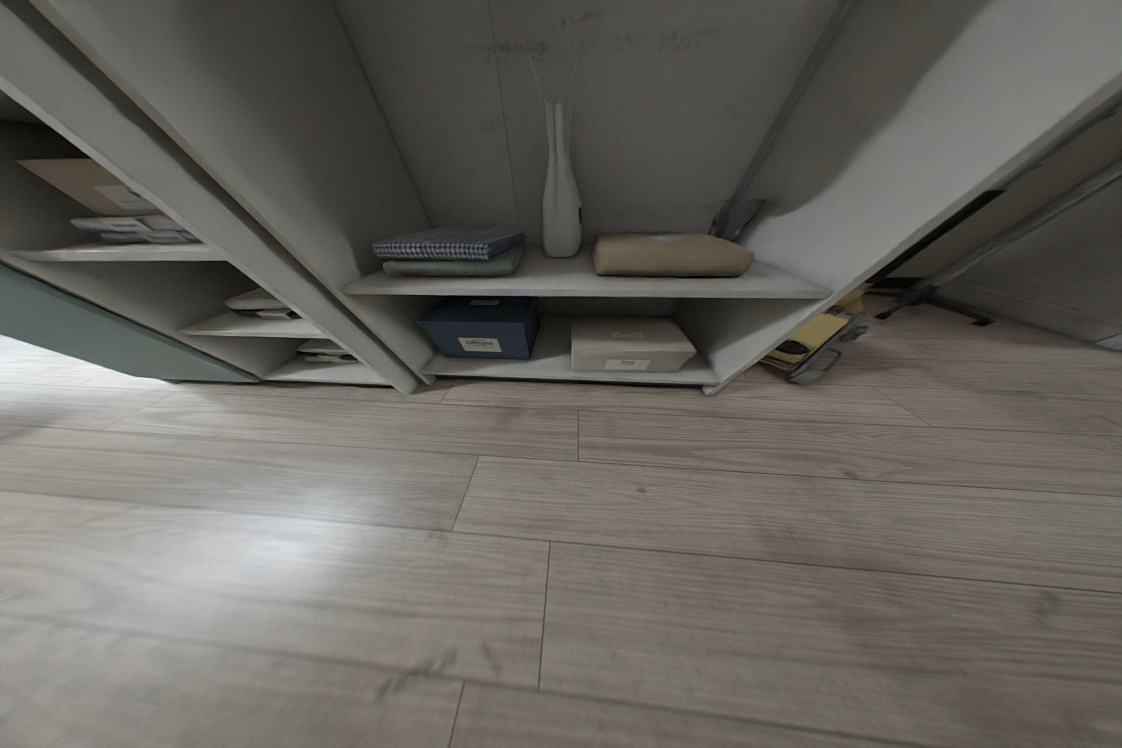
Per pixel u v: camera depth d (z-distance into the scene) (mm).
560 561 382
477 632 322
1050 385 683
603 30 397
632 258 398
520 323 571
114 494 485
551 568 375
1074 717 262
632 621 328
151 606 350
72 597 359
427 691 285
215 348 581
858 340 900
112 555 401
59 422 648
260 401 698
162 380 748
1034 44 212
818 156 399
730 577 362
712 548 392
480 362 708
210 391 739
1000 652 299
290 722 270
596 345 587
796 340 757
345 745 258
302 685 290
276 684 291
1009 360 782
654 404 656
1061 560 370
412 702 279
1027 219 997
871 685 282
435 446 561
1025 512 425
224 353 597
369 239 485
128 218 353
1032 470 485
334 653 310
